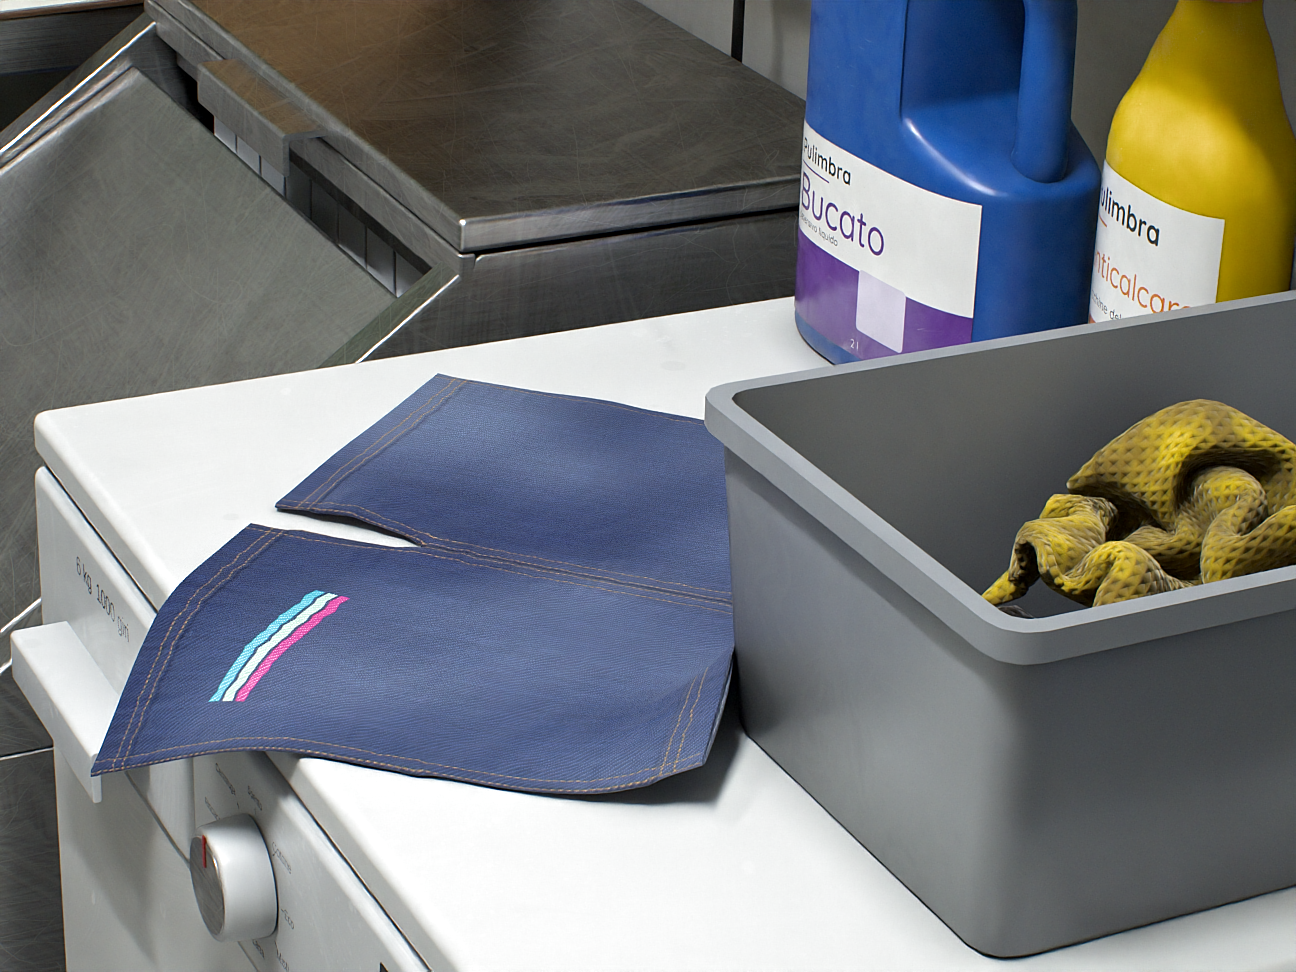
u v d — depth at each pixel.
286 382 1.444
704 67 1.783
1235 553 1.103
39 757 1.550
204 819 1.249
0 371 1.735
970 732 0.992
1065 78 1.358
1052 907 1.018
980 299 1.389
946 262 1.390
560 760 1.124
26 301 1.779
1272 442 1.157
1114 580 1.088
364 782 1.114
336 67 1.761
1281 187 1.251
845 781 1.084
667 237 1.595
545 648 1.206
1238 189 1.245
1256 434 1.158
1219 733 1.015
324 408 1.418
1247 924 1.047
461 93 1.725
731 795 1.115
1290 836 1.055
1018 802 0.990
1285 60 1.434
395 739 1.137
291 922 1.164
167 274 1.721
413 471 1.348
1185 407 1.163
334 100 1.706
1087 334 1.178
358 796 1.105
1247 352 1.216
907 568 0.996
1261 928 1.045
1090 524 1.140
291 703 1.159
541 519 1.312
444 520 1.306
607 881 1.059
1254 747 1.026
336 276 1.632
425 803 1.103
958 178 1.375
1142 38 1.533
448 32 1.831
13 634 1.388
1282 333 1.221
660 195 1.585
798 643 1.093
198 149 1.810
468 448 1.376
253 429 1.394
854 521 1.023
